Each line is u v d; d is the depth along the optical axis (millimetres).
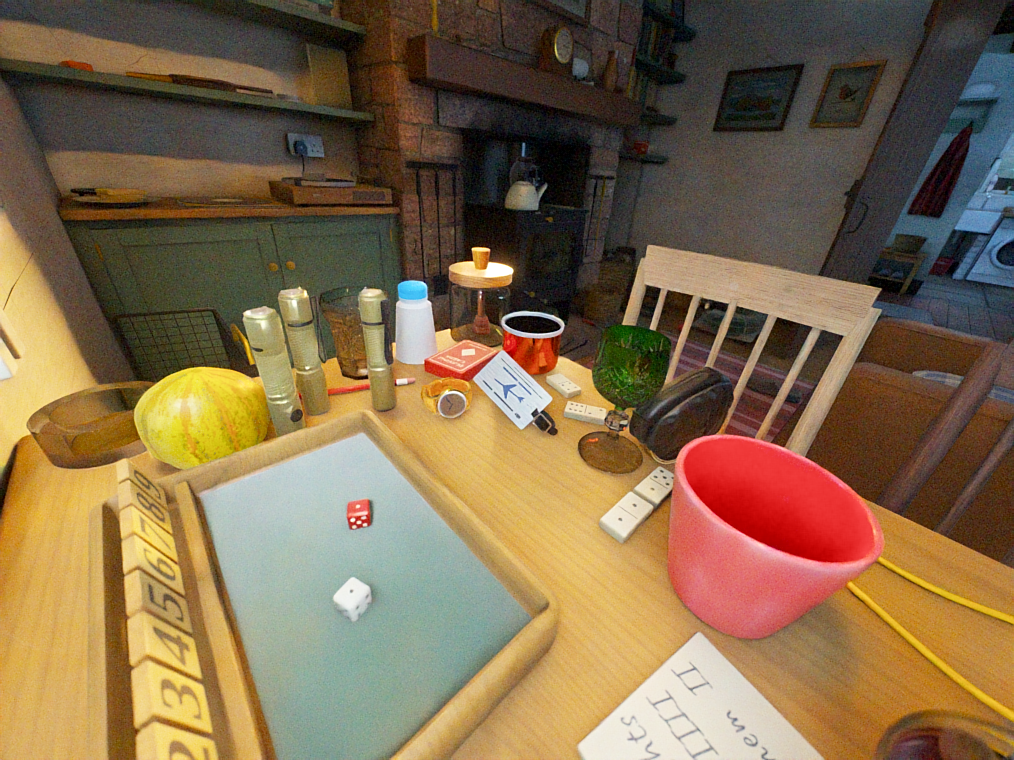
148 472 337
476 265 584
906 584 290
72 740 185
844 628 258
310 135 1764
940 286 5051
